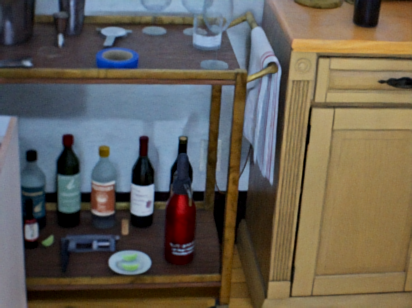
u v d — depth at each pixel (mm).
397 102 2633
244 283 3072
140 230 2967
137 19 2798
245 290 3037
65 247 2719
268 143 2686
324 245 2793
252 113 2723
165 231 2793
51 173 3026
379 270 2881
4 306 1851
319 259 2814
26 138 2953
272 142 2660
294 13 2661
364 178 2718
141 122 3021
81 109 2954
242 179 3196
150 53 2603
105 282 2684
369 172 2713
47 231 2894
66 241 2756
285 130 2602
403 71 2600
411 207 2805
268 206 2839
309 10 2699
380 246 2836
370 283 2887
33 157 2797
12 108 2898
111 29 2704
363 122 2635
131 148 3053
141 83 2443
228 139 3118
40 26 2703
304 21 2608
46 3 2779
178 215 2744
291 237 2762
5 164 1843
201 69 2539
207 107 3051
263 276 2920
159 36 2728
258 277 2939
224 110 3069
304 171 2673
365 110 2620
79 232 2912
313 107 2589
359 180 2717
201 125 3074
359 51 2535
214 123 2992
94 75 2406
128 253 2819
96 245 2816
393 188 2756
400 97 2627
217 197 3190
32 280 2627
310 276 2824
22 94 2886
